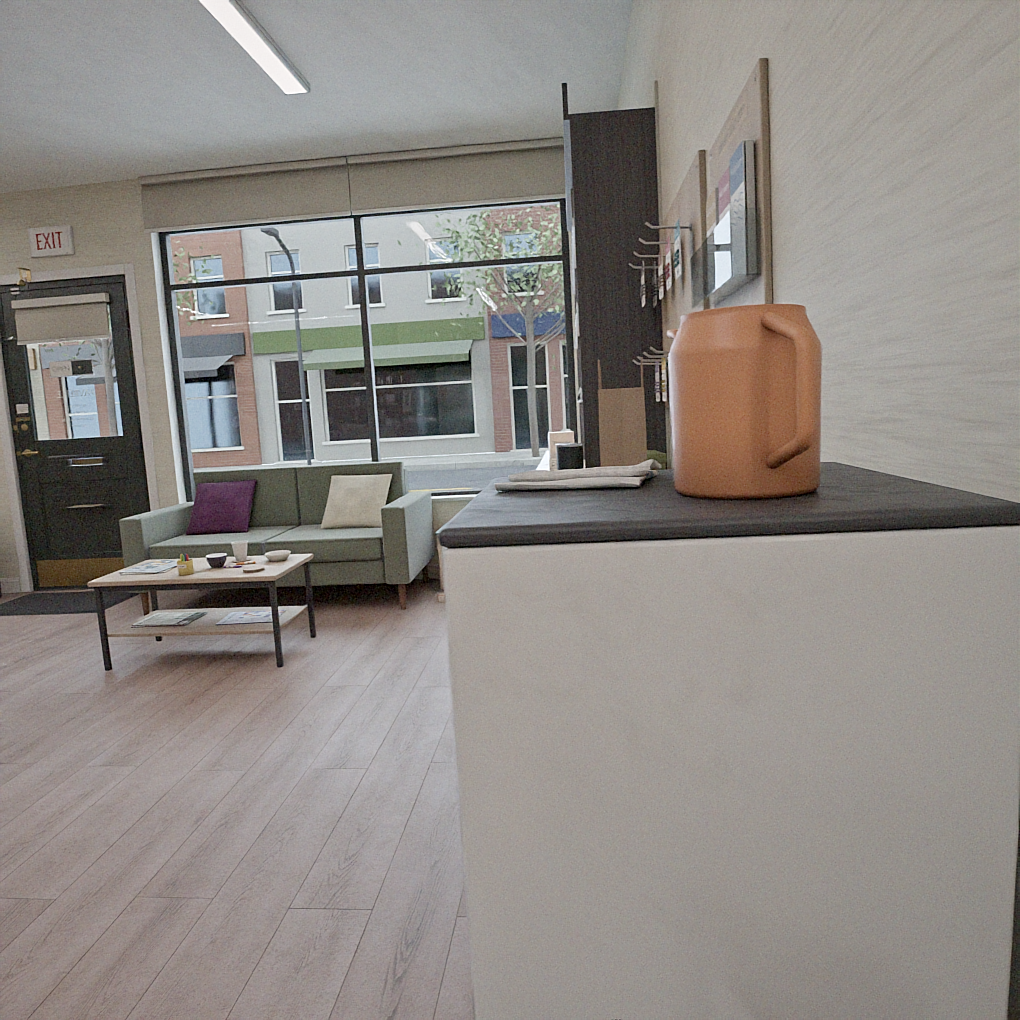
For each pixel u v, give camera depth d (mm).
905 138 685
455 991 1422
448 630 449
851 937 453
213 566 3542
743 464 487
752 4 1192
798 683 435
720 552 429
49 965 1535
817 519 423
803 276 1011
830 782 441
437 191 4689
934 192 637
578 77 3738
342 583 4250
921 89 648
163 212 4843
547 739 452
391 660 3395
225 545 4257
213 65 3375
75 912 1708
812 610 429
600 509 486
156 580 3353
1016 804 434
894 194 716
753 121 1175
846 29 810
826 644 431
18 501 5197
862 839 444
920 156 658
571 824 458
